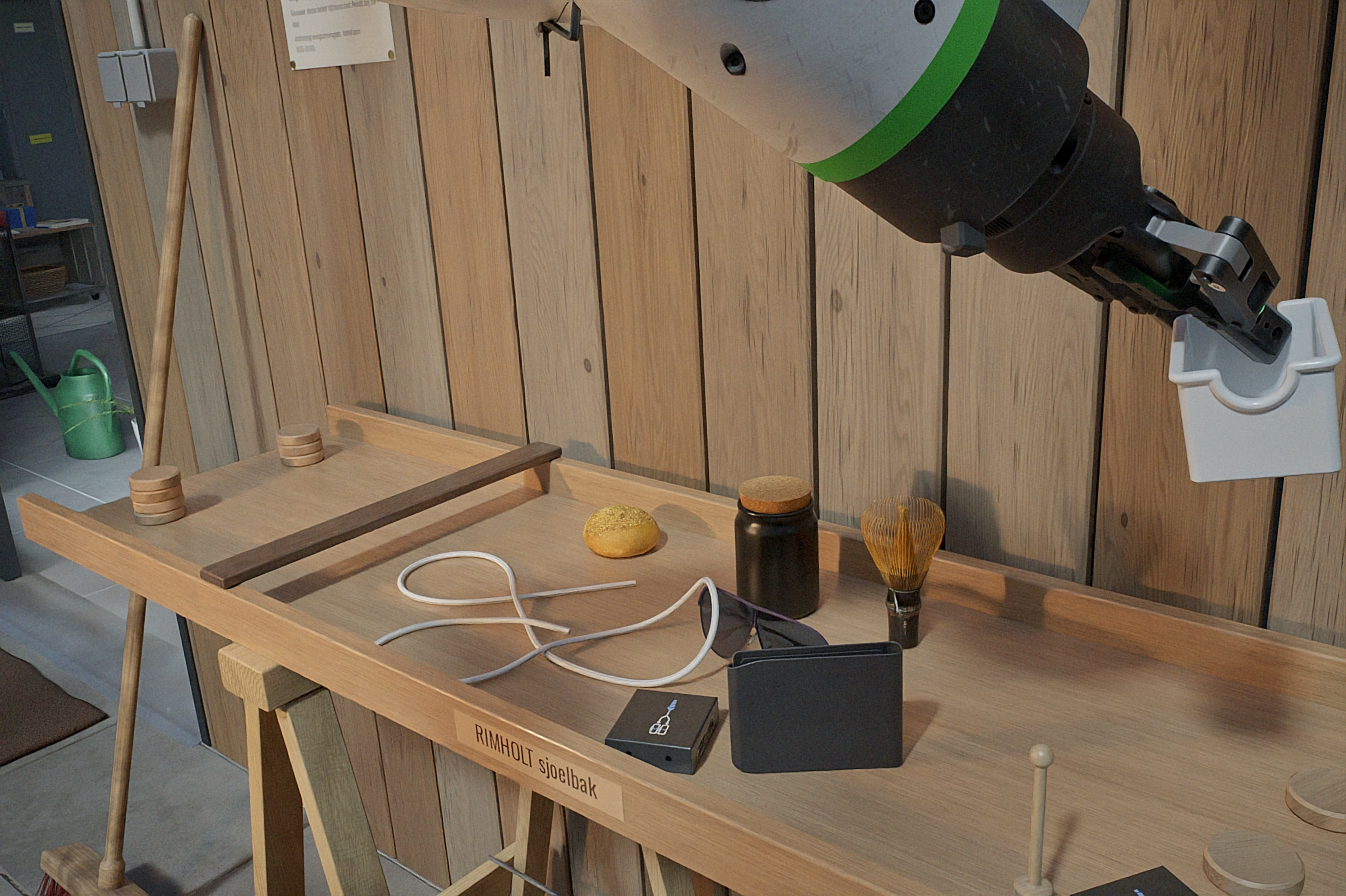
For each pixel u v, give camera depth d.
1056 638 0.962
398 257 1.490
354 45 1.429
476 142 1.342
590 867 1.589
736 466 1.226
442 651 0.997
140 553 1.136
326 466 1.462
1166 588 0.966
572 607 1.062
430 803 1.812
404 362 1.543
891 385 1.080
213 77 1.643
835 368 1.114
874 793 0.781
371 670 0.916
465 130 1.348
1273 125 0.823
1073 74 0.447
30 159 7.529
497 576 1.132
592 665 0.961
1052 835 0.732
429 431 1.450
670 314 1.227
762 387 1.175
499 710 0.830
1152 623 0.917
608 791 0.766
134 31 1.706
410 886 1.875
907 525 0.937
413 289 1.488
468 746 0.858
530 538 1.215
